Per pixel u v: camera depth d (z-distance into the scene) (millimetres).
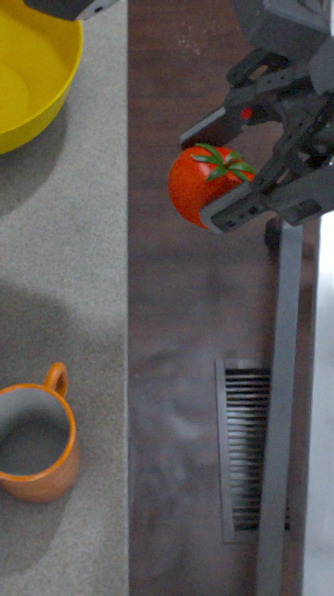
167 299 1726
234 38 1998
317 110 511
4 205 935
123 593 770
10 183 947
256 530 1677
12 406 778
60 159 959
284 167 521
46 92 973
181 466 1587
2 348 867
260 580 1305
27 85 995
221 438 1606
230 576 1507
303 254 1767
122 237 919
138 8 2036
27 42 996
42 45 987
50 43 981
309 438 884
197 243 1778
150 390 1648
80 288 894
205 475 1580
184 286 1738
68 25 939
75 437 741
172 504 1559
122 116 983
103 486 810
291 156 519
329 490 861
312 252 1768
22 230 922
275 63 573
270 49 470
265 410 1631
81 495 806
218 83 1945
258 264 1757
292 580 1504
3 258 909
